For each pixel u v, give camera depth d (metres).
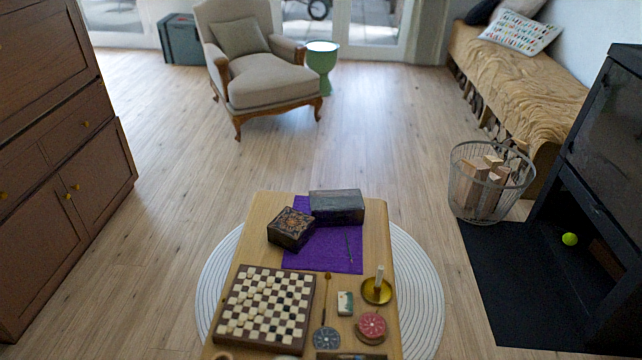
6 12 1.395
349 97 3.556
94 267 1.893
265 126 3.076
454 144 2.924
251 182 2.479
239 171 2.573
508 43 3.100
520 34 3.047
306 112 3.291
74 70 1.777
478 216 2.140
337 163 2.678
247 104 2.691
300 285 1.350
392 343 1.232
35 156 1.573
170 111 3.243
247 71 2.801
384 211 1.745
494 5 3.465
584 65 2.648
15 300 1.504
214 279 1.841
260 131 3.010
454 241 2.098
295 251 1.509
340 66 4.192
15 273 1.495
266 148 2.812
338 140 2.929
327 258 1.506
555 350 1.601
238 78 2.723
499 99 2.616
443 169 2.652
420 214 2.270
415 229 2.166
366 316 1.280
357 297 1.369
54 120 1.665
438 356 1.570
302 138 2.940
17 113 1.472
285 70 2.852
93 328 1.631
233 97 2.644
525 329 1.676
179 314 1.695
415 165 2.682
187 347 1.574
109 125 2.035
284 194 1.823
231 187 2.432
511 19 3.152
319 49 3.320
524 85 2.507
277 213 1.715
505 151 2.677
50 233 1.667
